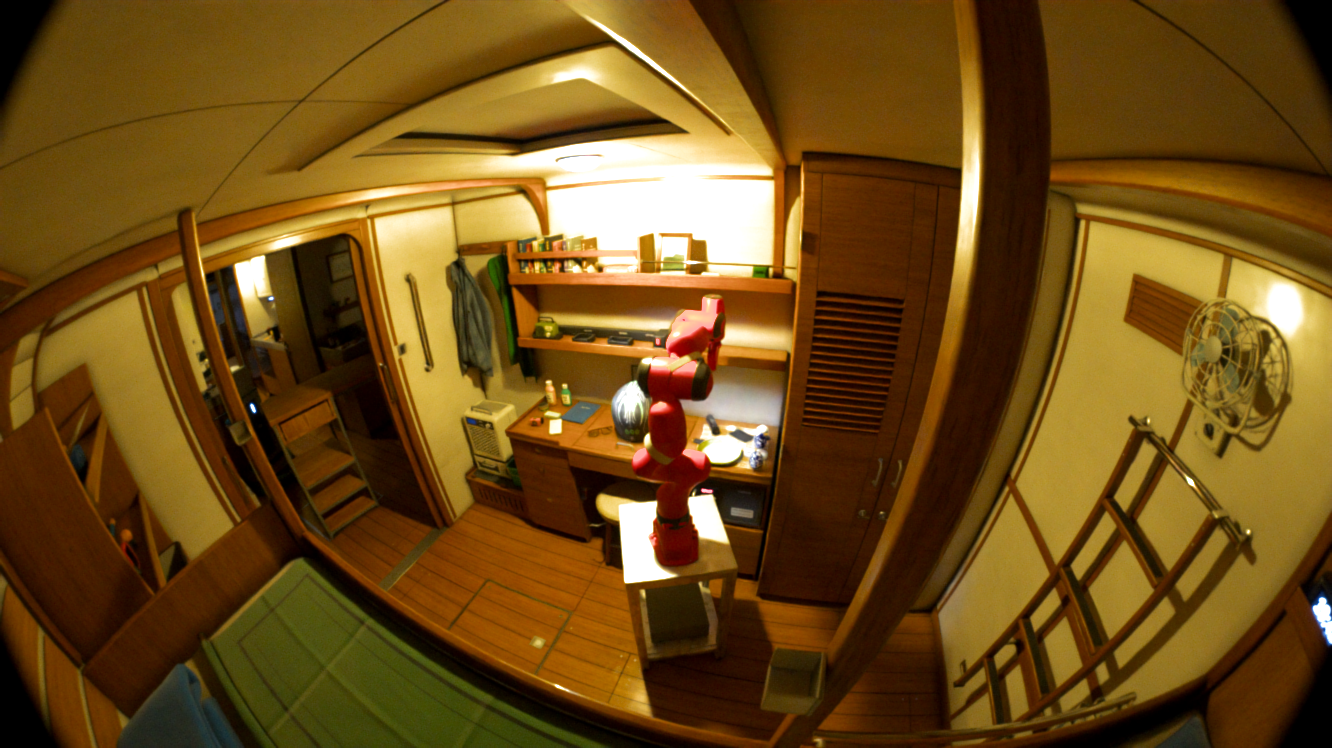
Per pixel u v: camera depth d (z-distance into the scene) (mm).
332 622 483
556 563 2151
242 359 4265
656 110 569
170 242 414
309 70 180
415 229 1915
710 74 263
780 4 210
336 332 3259
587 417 2205
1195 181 156
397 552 2093
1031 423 1133
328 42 155
